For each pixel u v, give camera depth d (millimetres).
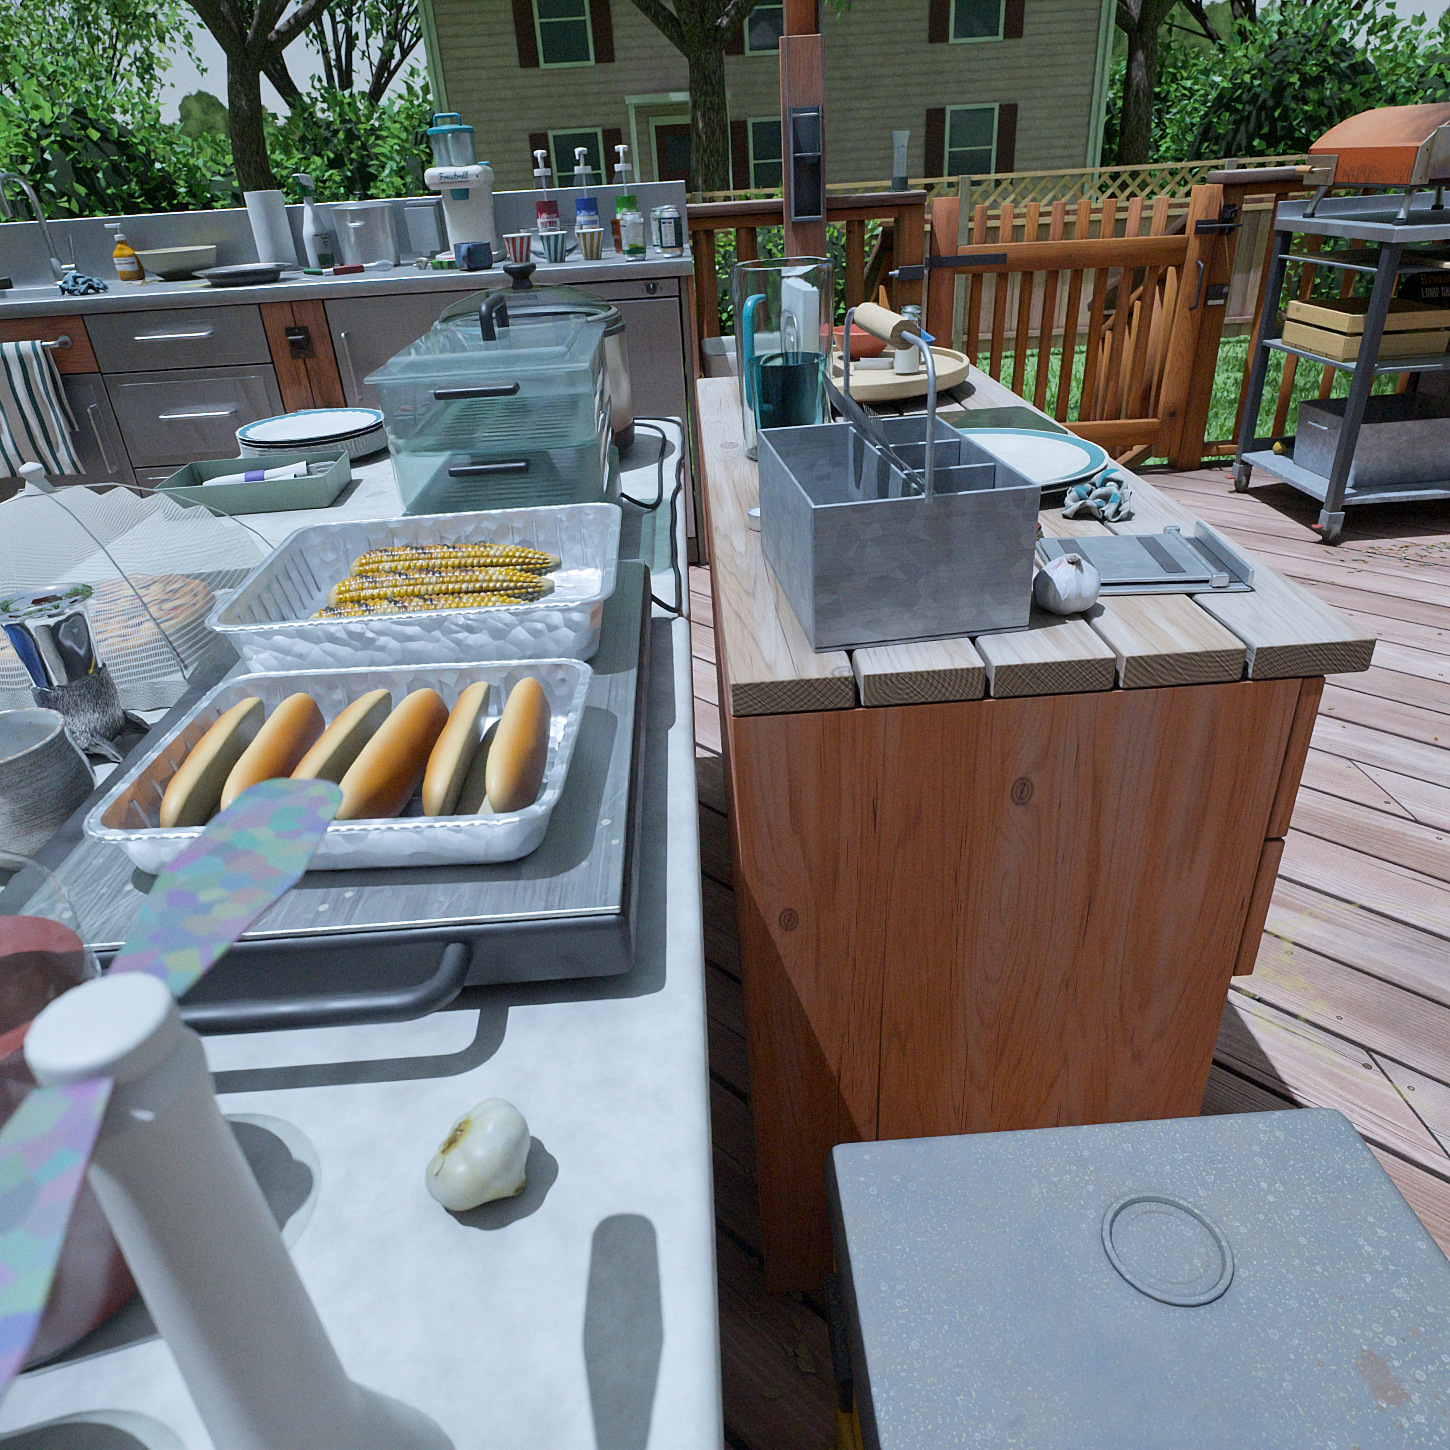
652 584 1099
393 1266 424
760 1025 912
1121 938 883
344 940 527
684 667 917
